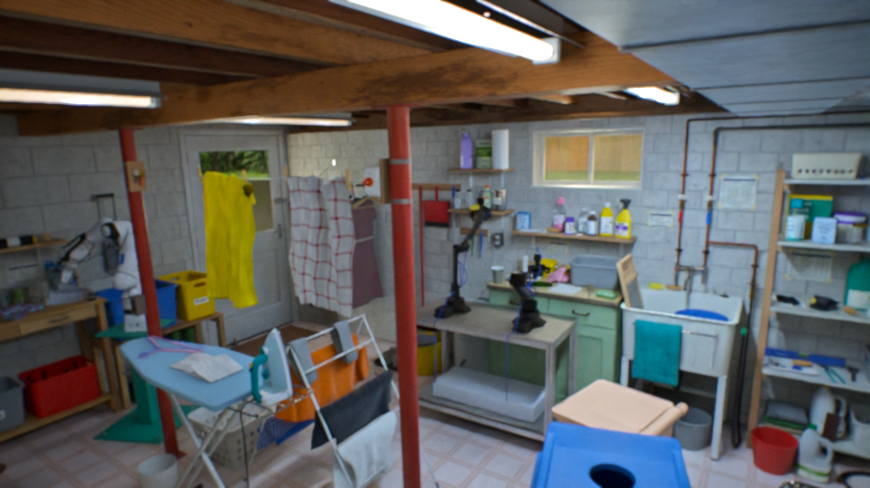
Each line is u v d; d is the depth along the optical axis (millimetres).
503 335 3047
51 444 3302
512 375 3656
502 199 3869
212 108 2186
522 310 3182
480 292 4294
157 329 2958
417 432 1963
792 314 3087
